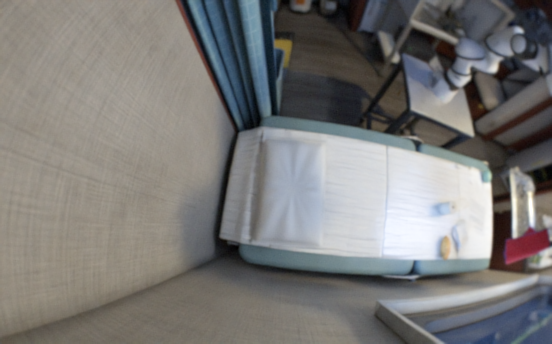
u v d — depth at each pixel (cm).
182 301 39.0
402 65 89.7
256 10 42.5
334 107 172.9
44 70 10.8
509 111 107.6
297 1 183.3
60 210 17.9
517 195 62.4
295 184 71.6
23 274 10.4
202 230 76.3
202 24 45.0
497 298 38.6
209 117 67.9
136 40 25.1
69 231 19.5
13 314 6.9
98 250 25.7
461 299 40.3
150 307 31.5
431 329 33.7
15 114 8.6
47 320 12.3
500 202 132.6
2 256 7.6
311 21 199.3
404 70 87.6
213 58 59.4
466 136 81.0
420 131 168.1
